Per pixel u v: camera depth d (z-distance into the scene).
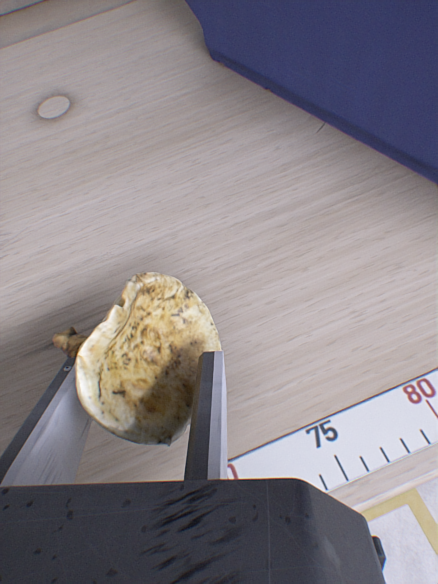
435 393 0.180
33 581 0.065
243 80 0.308
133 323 0.139
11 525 0.073
